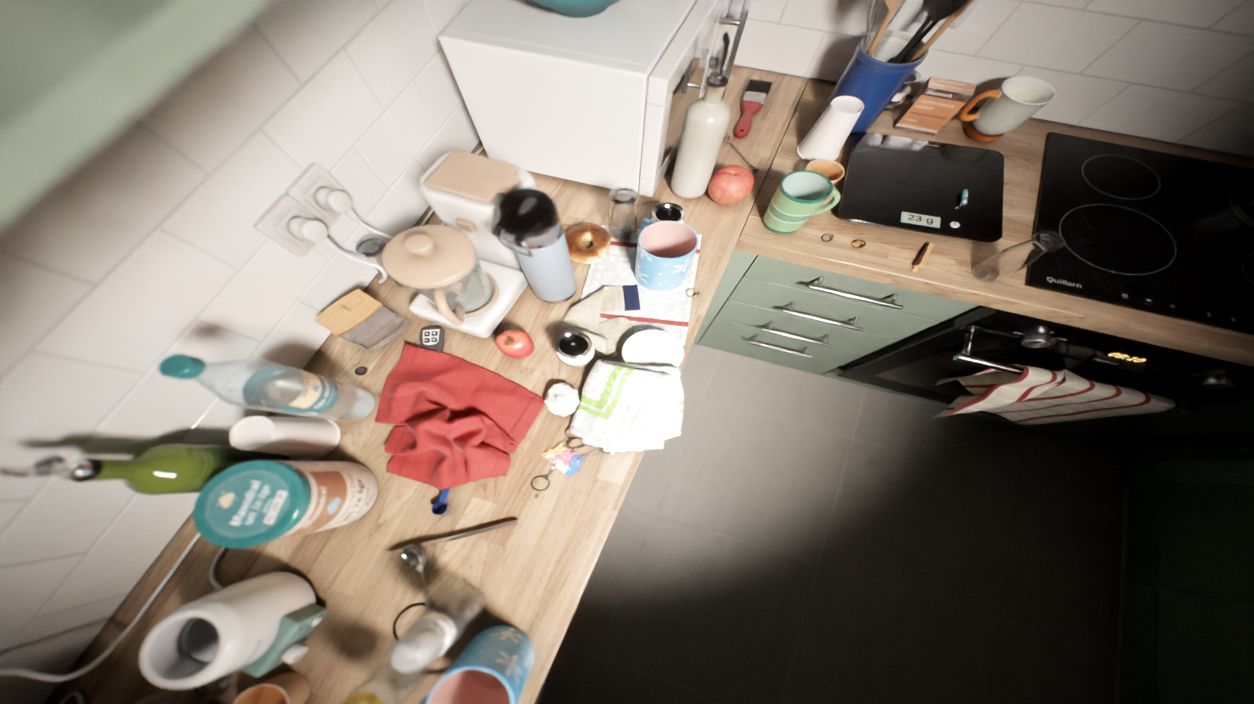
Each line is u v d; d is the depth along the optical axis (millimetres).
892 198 779
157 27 164
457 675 515
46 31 160
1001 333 839
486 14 605
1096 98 816
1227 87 744
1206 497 1219
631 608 1356
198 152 442
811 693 1273
